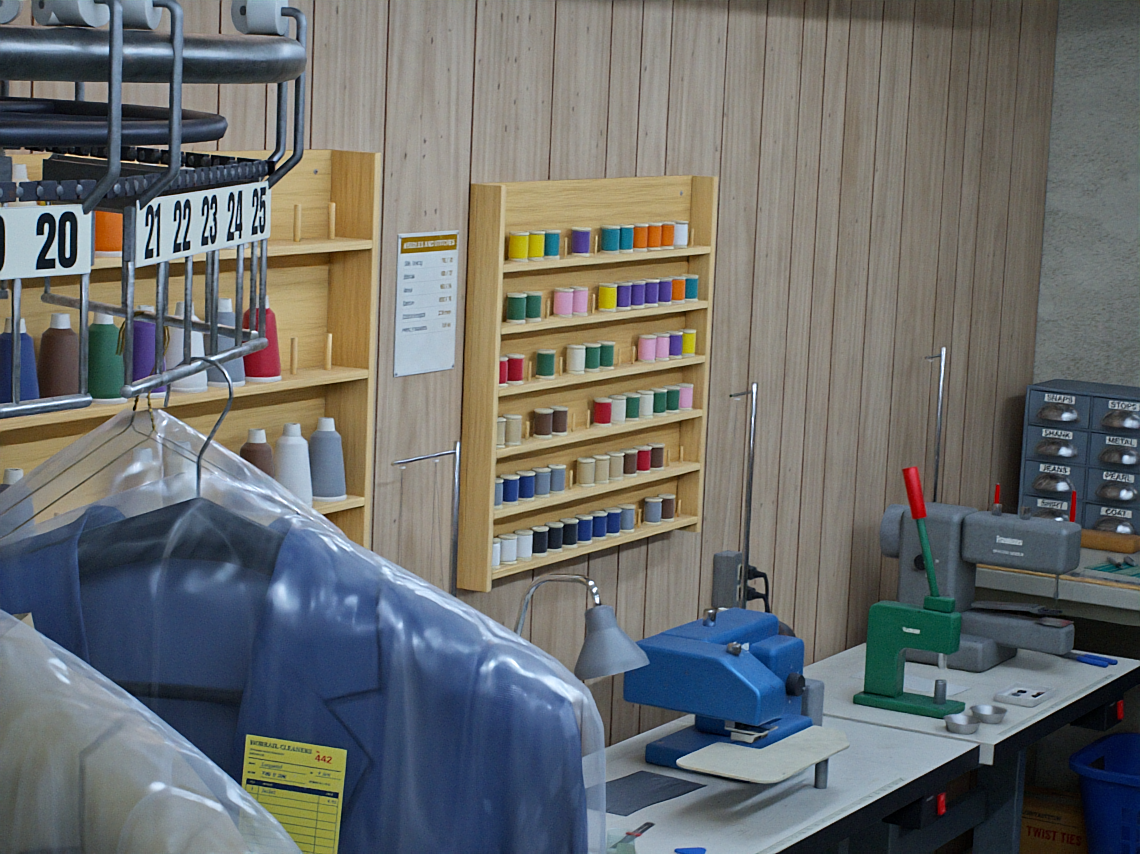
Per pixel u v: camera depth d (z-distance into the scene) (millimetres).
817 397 5131
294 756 1766
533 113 4114
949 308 5654
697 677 4166
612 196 4332
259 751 1770
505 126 4048
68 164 2169
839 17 5022
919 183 5440
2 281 2227
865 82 5156
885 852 4828
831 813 4145
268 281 3559
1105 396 5817
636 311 4353
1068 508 5892
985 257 5798
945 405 5697
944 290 5619
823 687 4534
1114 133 5973
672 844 3947
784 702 4428
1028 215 5993
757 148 4789
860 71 5131
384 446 3864
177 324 2063
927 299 5545
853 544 5360
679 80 4508
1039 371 6128
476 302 3999
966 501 5866
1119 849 5608
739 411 4848
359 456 3681
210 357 1824
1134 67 5933
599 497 4409
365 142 3736
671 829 4023
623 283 4333
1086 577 5423
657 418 4461
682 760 4049
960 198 5640
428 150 3875
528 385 4085
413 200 3856
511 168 4077
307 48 3594
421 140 3856
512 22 4032
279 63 1761
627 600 4559
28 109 2108
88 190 1602
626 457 4419
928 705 4797
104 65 1574
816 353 5105
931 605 4790
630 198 4384
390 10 3752
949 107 5530
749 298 4830
